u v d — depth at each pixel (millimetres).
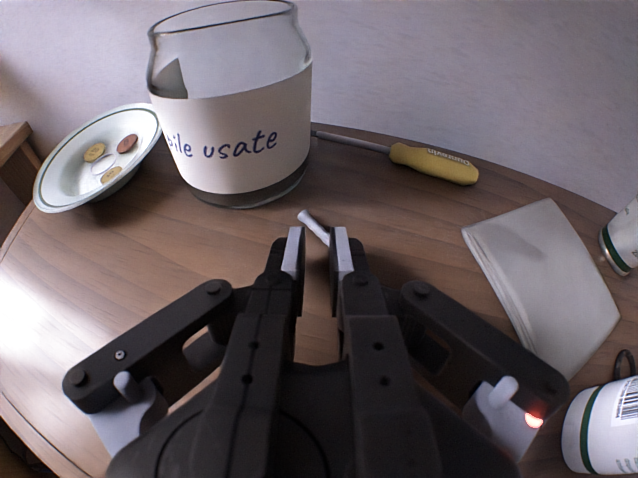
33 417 73
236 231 146
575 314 112
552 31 101
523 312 116
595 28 81
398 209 159
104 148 178
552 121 154
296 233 115
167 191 162
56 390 86
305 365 58
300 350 113
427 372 73
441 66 155
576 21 86
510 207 166
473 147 202
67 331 105
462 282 133
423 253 142
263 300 75
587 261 135
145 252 136
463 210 161
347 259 97
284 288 80
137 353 54
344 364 58
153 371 57
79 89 213
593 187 182
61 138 289
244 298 83
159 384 62
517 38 117
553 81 129
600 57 94
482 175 183
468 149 205
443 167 165
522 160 195
